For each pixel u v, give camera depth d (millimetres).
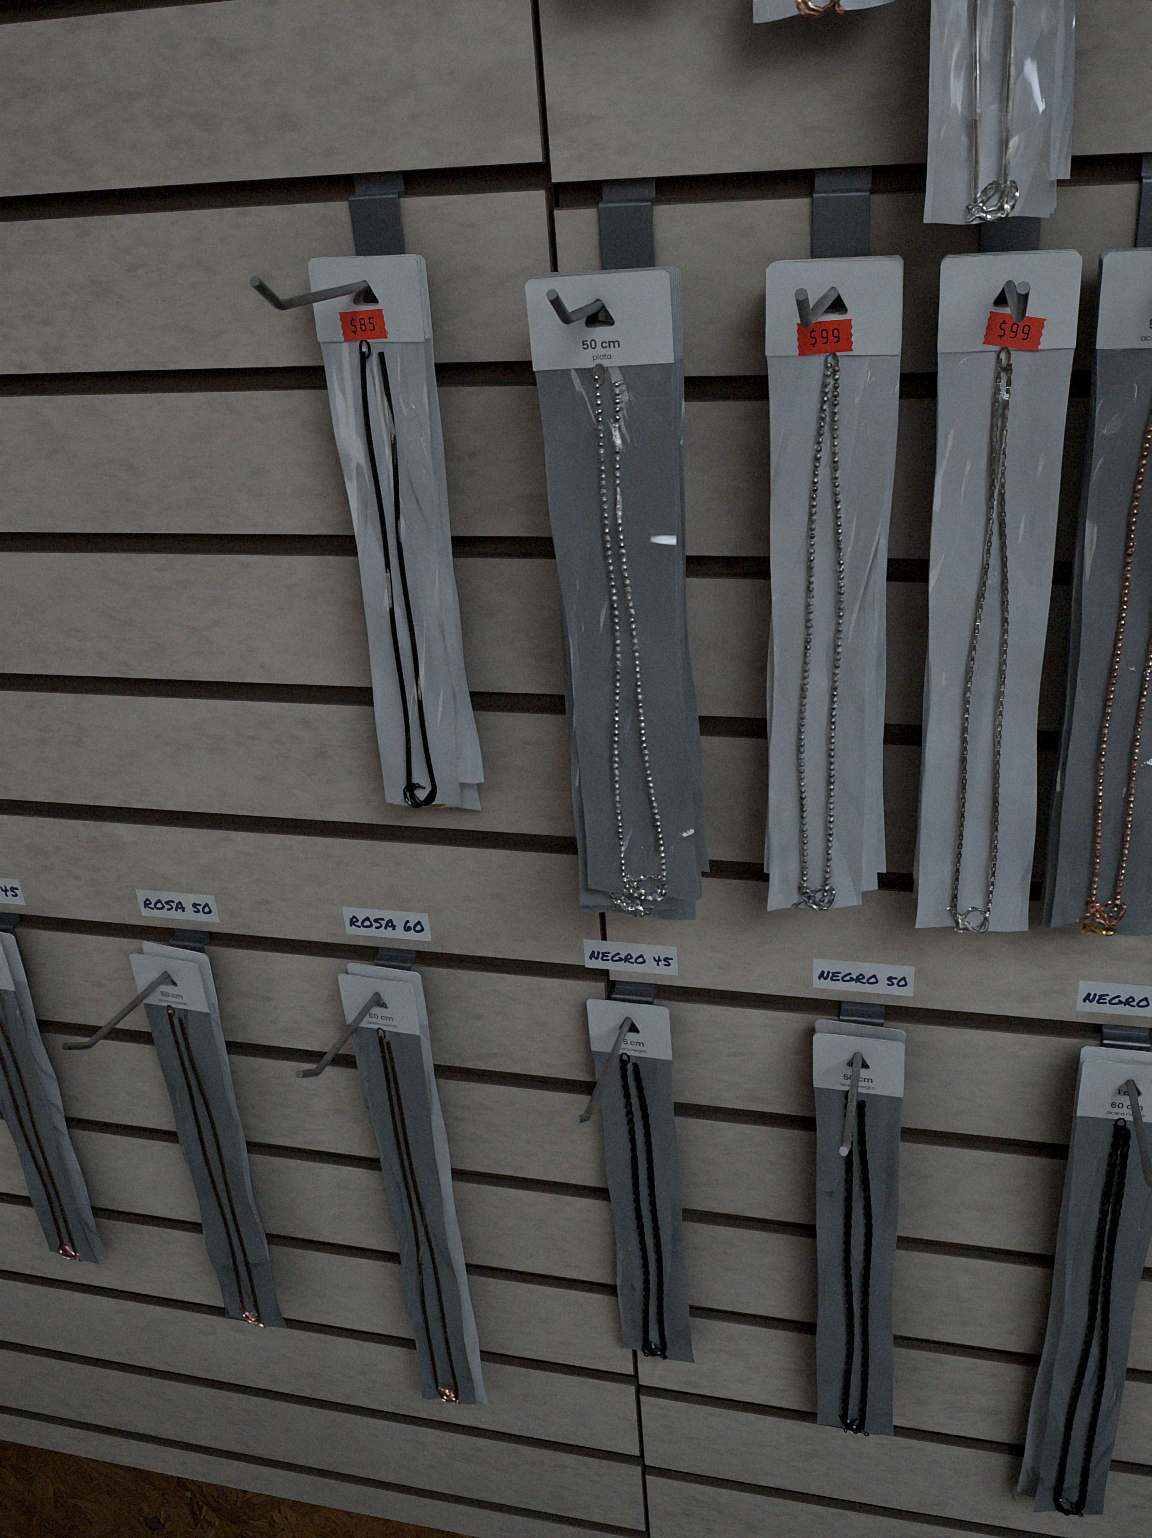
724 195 560
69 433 670
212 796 750
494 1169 827
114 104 592
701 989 744
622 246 565
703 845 650
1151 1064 666
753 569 630
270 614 689
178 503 673
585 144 553
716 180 558
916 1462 854
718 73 529
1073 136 510
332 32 557
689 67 531
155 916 799
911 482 582
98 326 641
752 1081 749
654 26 527
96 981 837
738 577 621
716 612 631
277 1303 891
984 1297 779
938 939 680
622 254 567
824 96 524
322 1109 839
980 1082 713
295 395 632
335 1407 978
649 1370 875
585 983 746
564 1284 862
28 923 836
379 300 578
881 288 516
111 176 606
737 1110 776
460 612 662
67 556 703
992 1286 774
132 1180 914
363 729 707
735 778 667
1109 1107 668
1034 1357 807
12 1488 1212
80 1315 998
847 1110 645
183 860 776
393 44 553
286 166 586
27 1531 1240
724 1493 913
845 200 537
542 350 535
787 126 532
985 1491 851
